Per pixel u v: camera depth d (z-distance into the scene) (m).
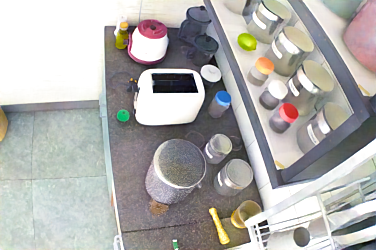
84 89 1.915
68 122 2.001
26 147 1.802
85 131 2.008
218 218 1.076
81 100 2.013
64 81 1.787
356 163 0.393
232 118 1.372
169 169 0.921
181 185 0.904
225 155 1.156
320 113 0.681
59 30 1.409
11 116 1.874
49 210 1.646
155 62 1.382
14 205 1.576
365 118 0.425
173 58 1.468
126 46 1.424
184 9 1.509
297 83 0.758
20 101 1.825
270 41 0.952
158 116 1.167
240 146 1.303
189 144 0.988
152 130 1.218
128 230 0.979
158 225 1.020
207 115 1.340
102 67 1.771
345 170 0.416
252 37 0.862
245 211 1.124
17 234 1.490
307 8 0.544
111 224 1.732
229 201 1.149
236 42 0.914
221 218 1.106
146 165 1.130
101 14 1.402
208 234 1.054
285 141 0.756
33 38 1.393
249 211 1.112
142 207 1.039
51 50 1.517
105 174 1.893
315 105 0.785
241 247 1.045
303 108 0.793
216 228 1.075
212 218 1.092
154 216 1.034
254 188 1.212
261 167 1.193
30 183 1.690
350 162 0.405
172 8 1.485
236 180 1.058
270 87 0.746
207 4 1.009
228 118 1.366
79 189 1.784
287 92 0.803
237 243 1.064
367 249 0.489
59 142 1.903
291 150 0.746
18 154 1.757
